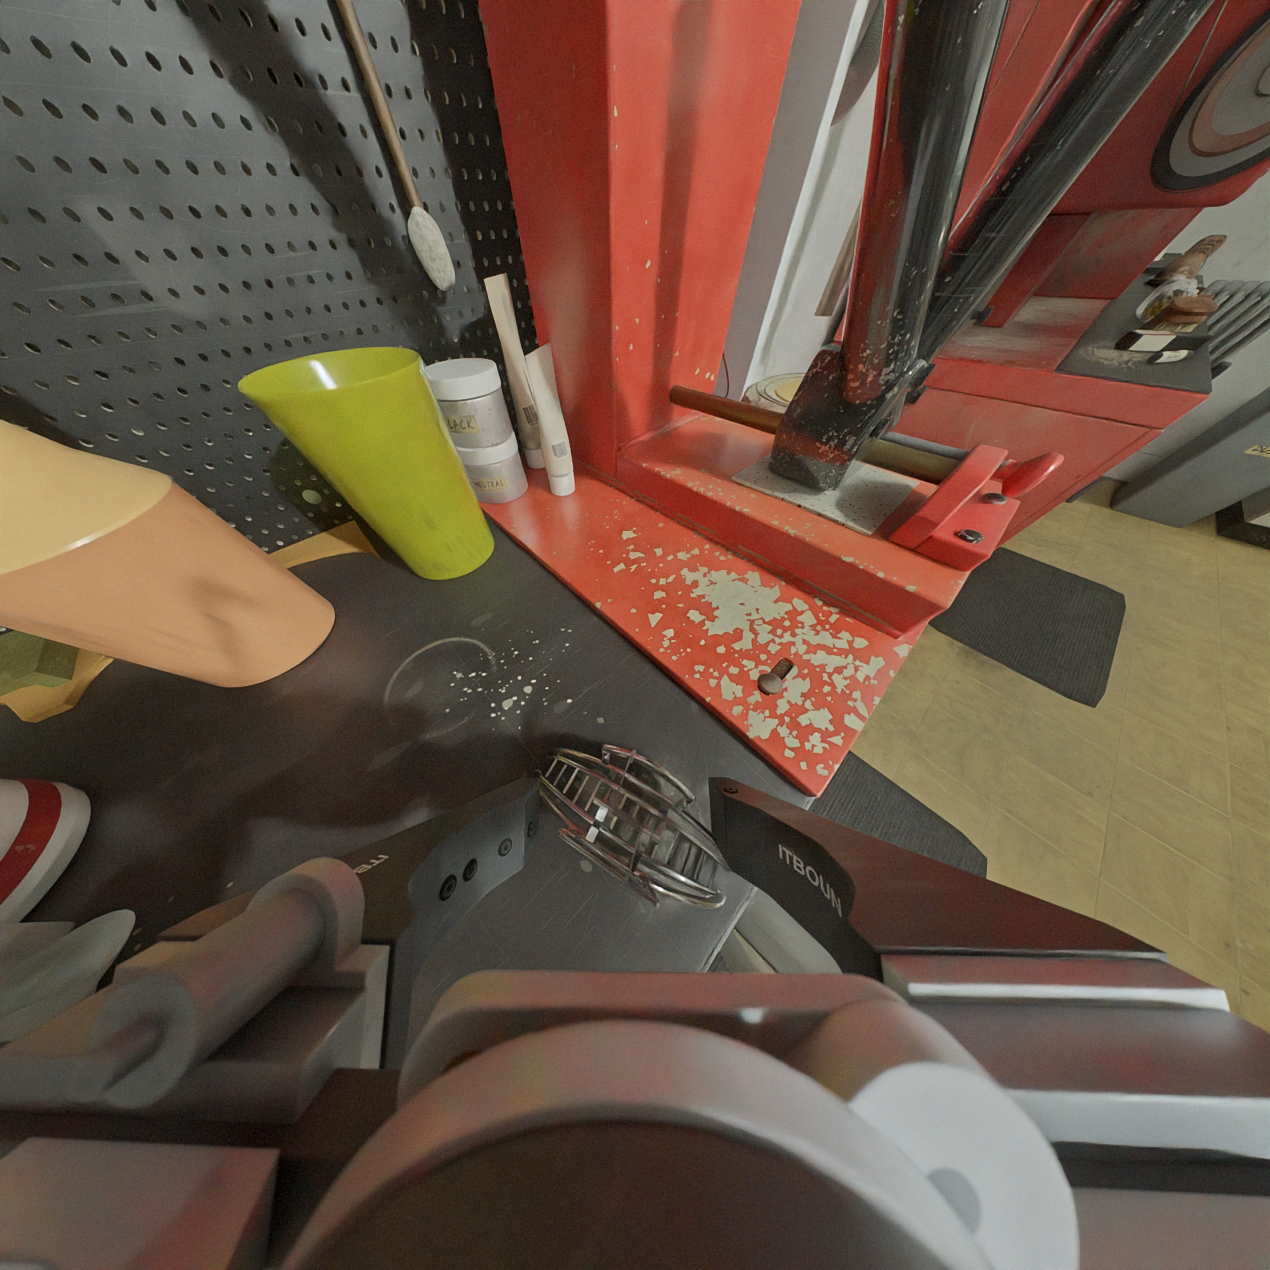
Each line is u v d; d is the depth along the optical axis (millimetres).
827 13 220
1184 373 469
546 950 112
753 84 167
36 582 107
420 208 189
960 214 483
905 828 808
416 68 169
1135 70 91
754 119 178
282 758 157
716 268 222
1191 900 711
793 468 206
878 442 187
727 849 96
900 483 215
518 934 115
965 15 76
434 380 201
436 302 230
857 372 149
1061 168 105
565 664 185
